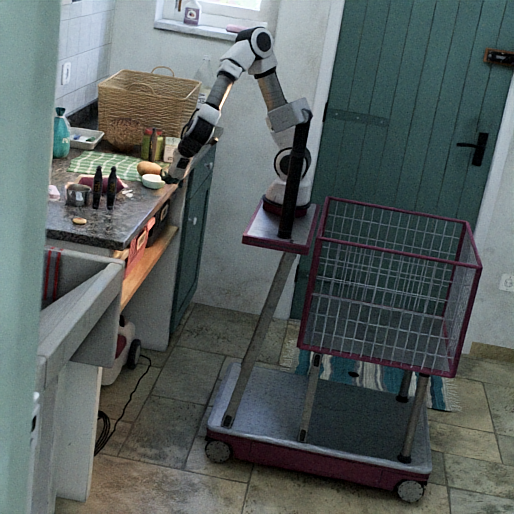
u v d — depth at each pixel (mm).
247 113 4149
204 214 4225
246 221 4319
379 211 4221
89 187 2801
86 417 2745
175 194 3519
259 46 2949
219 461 3163
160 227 3547
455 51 3945
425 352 2920
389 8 3922
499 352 4357
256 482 3099
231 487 3049
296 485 3117
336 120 4109
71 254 2443
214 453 3153
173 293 3847
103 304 2290
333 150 4156
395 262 4292
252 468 3179
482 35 3909
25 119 757
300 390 3452
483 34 3907
